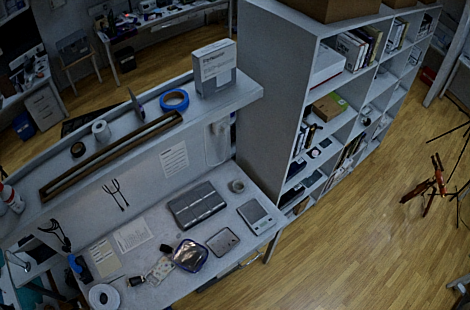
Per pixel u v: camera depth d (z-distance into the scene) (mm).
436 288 1922
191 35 4358
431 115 3362
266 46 987
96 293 1145
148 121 949
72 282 1768
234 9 4719
